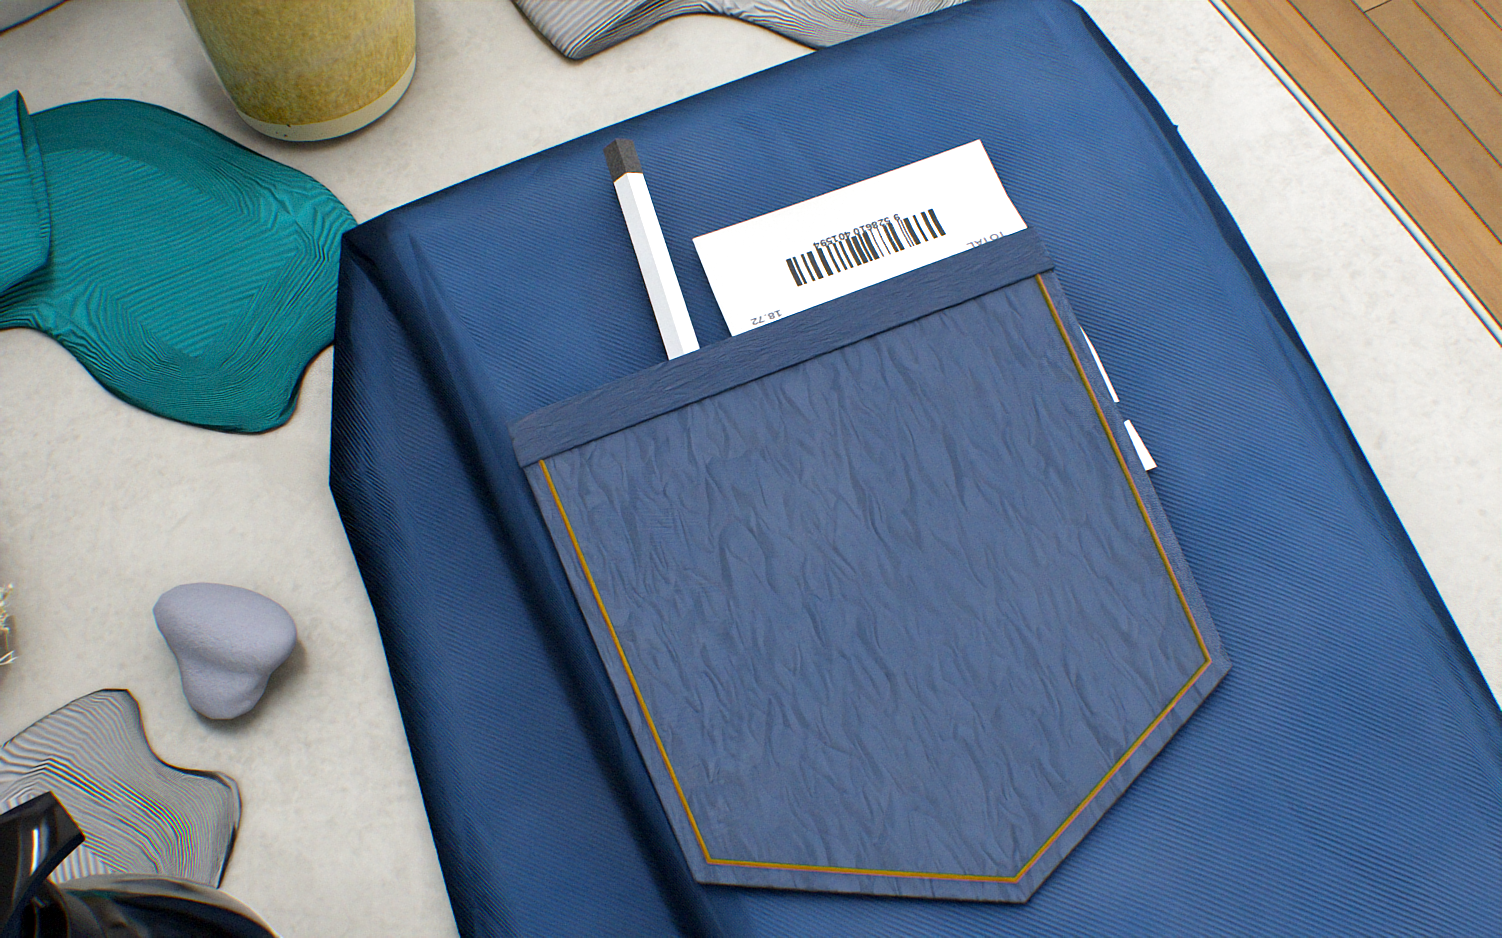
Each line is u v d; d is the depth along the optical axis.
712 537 0.417
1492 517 0.449
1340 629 0.395
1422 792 0.374
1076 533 0.407
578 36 0.562
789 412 0.429
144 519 0.504
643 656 0.406
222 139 0.570
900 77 0.503
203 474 0.509
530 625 0.462
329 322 0.526
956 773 0.385
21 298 0.547
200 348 0.528
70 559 0.501
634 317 0.465
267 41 0.516
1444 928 0.359
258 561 0.493
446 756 0.449
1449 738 0.379
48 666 0.485
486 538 0.476
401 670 0.464
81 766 0.464
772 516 0.417
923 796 0.384
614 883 0.425
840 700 0.396
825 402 0.429
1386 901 0.363
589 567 0.417
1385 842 0.369
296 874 0.446
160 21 0.606
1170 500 0.416
